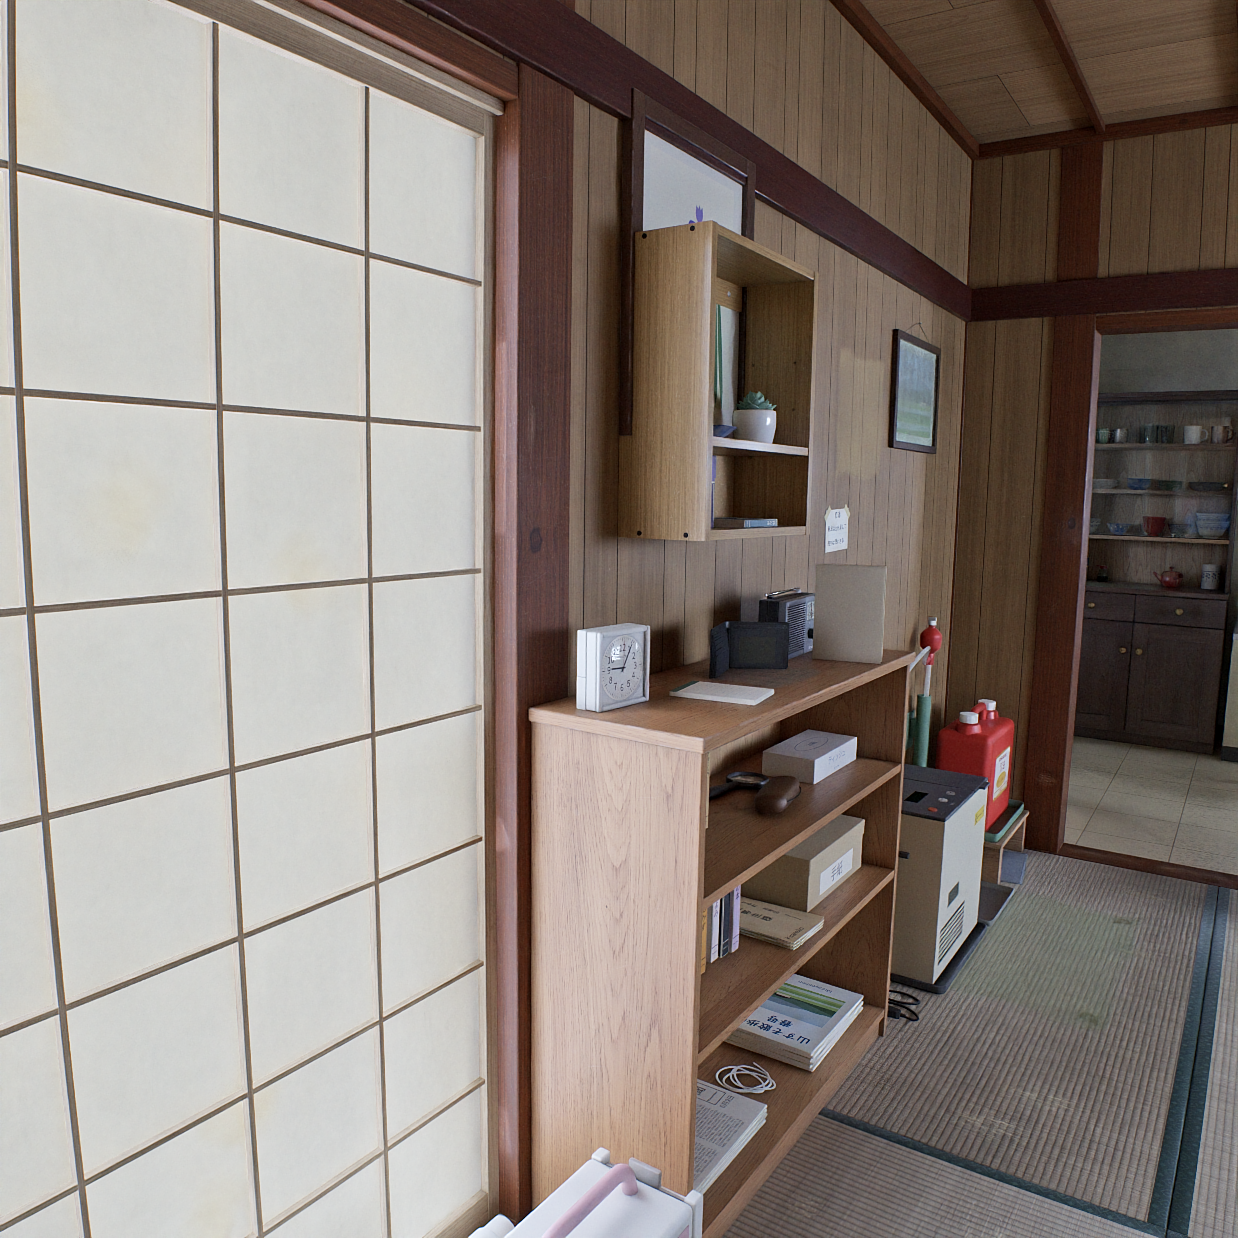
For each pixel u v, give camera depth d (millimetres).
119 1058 1018
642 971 1398
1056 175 3063
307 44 1086
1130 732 4718
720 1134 1650
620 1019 1431
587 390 1536
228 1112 1140
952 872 2386
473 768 1460
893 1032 2156
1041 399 3164
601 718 1399
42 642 921
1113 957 2509
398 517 1293
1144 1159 1711
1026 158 3109
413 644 1335
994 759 3027
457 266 1341
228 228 1046
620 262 1580
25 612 894
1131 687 4696
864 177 2421
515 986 1507
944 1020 2206
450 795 1423
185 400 1024
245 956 1146
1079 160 3012
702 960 1616
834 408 2374
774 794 1706
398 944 1358
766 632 1796
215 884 1104
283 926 1190
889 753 2067
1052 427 3146
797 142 2087
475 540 1420
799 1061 1900
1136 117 2870
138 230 962
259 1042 1171
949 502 3275
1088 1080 1963
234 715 1109
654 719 1398
